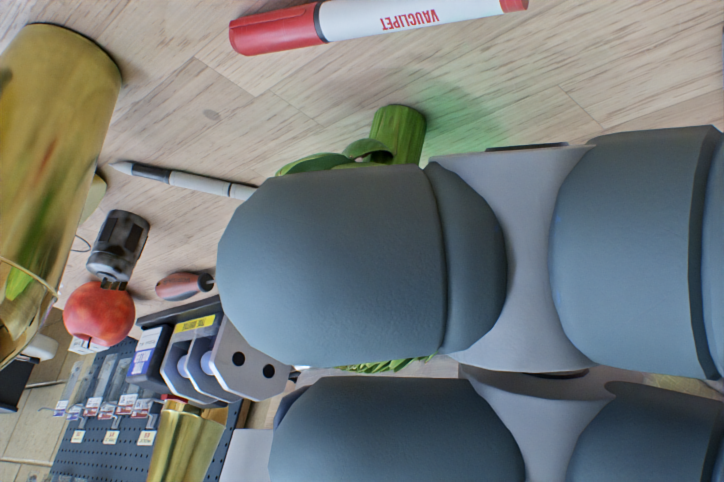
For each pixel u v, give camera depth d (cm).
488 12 26.8
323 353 7.5
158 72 37.9
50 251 32.5
